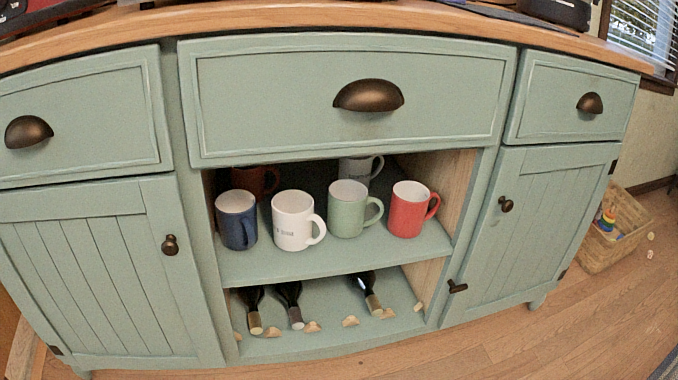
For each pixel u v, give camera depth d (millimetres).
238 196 747
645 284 1095
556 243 832
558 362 884
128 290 598
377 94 472
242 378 898
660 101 1335
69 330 630
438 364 943
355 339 856
